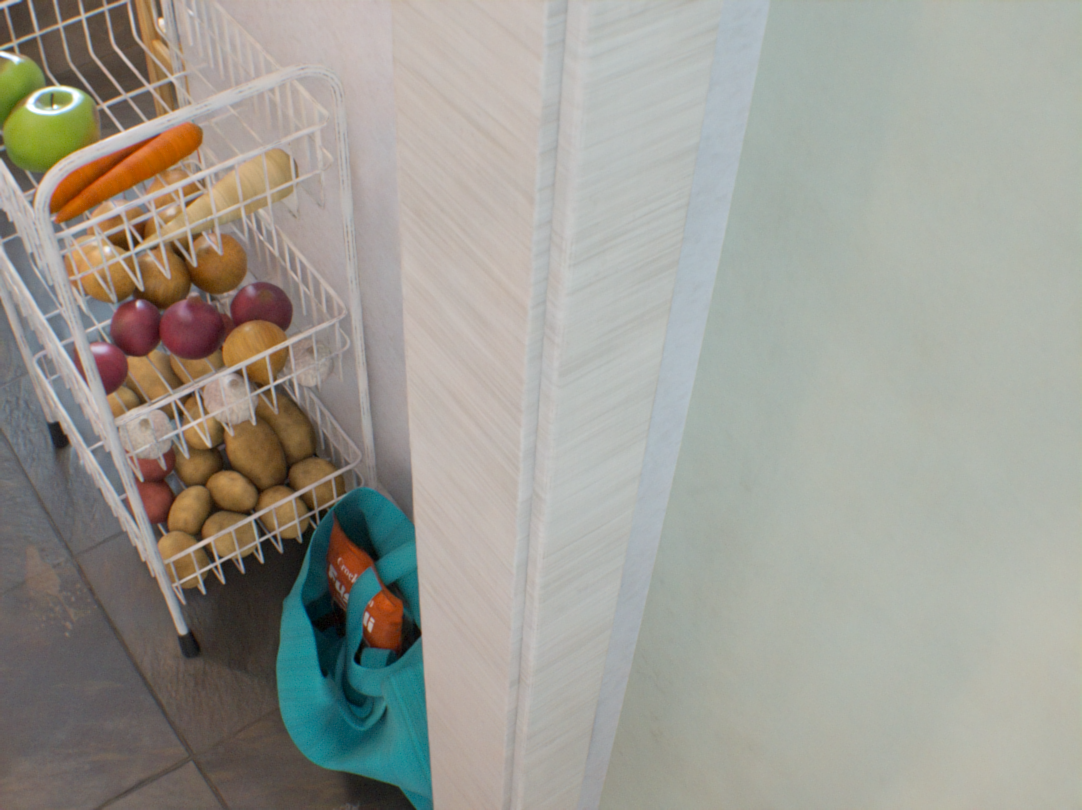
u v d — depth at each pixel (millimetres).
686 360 661
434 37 501
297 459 1590
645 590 846
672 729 926
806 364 592
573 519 673
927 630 607
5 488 1675
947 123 451
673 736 930
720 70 510
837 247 536
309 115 1236
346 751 1382
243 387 1322
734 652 787
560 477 632
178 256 1426
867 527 611
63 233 1014
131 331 1355
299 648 1352
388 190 1161
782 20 497
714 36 468
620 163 488
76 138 1171
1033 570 522
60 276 1025
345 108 1097
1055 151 416
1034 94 412
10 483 1680
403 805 1429
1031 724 569
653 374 618
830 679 705
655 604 850
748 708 807
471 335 606
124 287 1366
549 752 913
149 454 1286
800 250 557
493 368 603
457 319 611
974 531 544
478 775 995
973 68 429
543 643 764
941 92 447
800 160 529
